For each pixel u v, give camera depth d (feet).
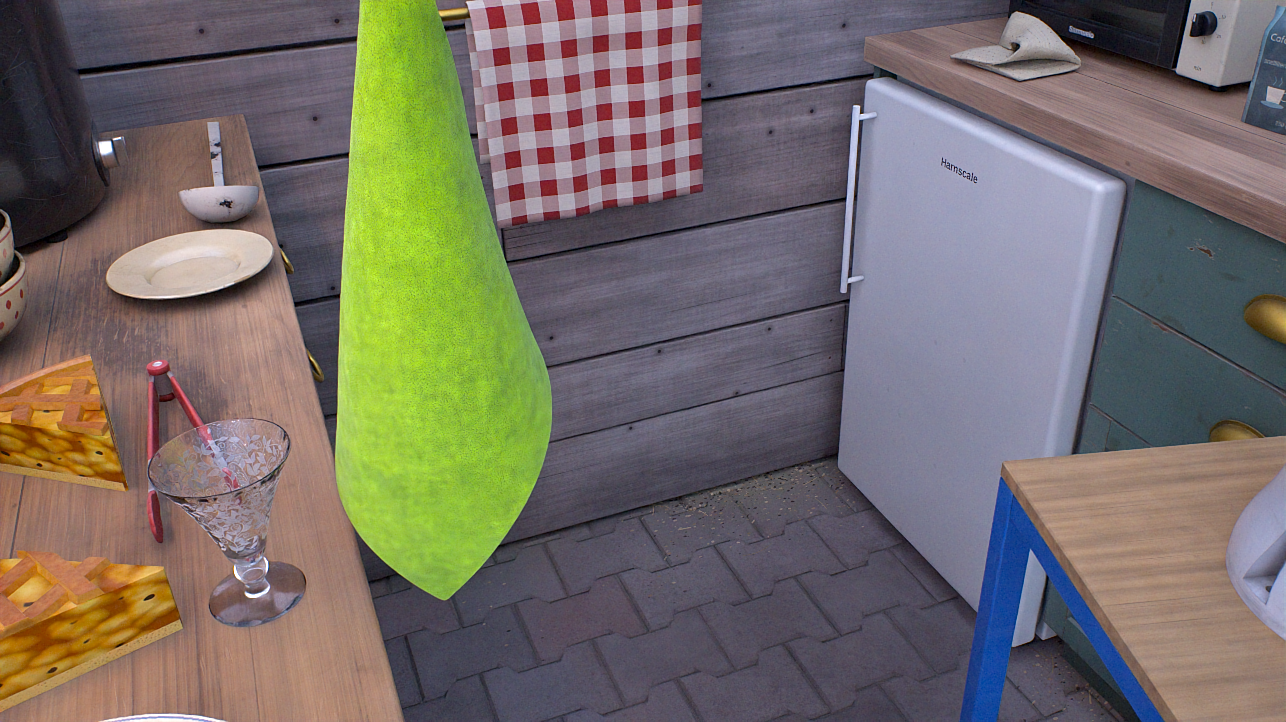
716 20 5.712
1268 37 4.317
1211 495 2.917
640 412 6.723
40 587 1.916
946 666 5.879
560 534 6.943
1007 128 5.226
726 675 5.884
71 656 1.901
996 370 5.369
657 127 5.532
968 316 5.490
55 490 2.413
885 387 6.408
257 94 5.028
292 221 5.360
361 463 1.971
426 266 1.776
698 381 6.781
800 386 7.128
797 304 6.796
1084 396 5.093
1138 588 2.616
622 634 6.162
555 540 6.893
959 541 6.013
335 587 2.107
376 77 1.675
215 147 4.198
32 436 2.391
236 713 1.840
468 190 1.804
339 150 5.288
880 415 6.533
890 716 5.594
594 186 5.569
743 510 7.124
